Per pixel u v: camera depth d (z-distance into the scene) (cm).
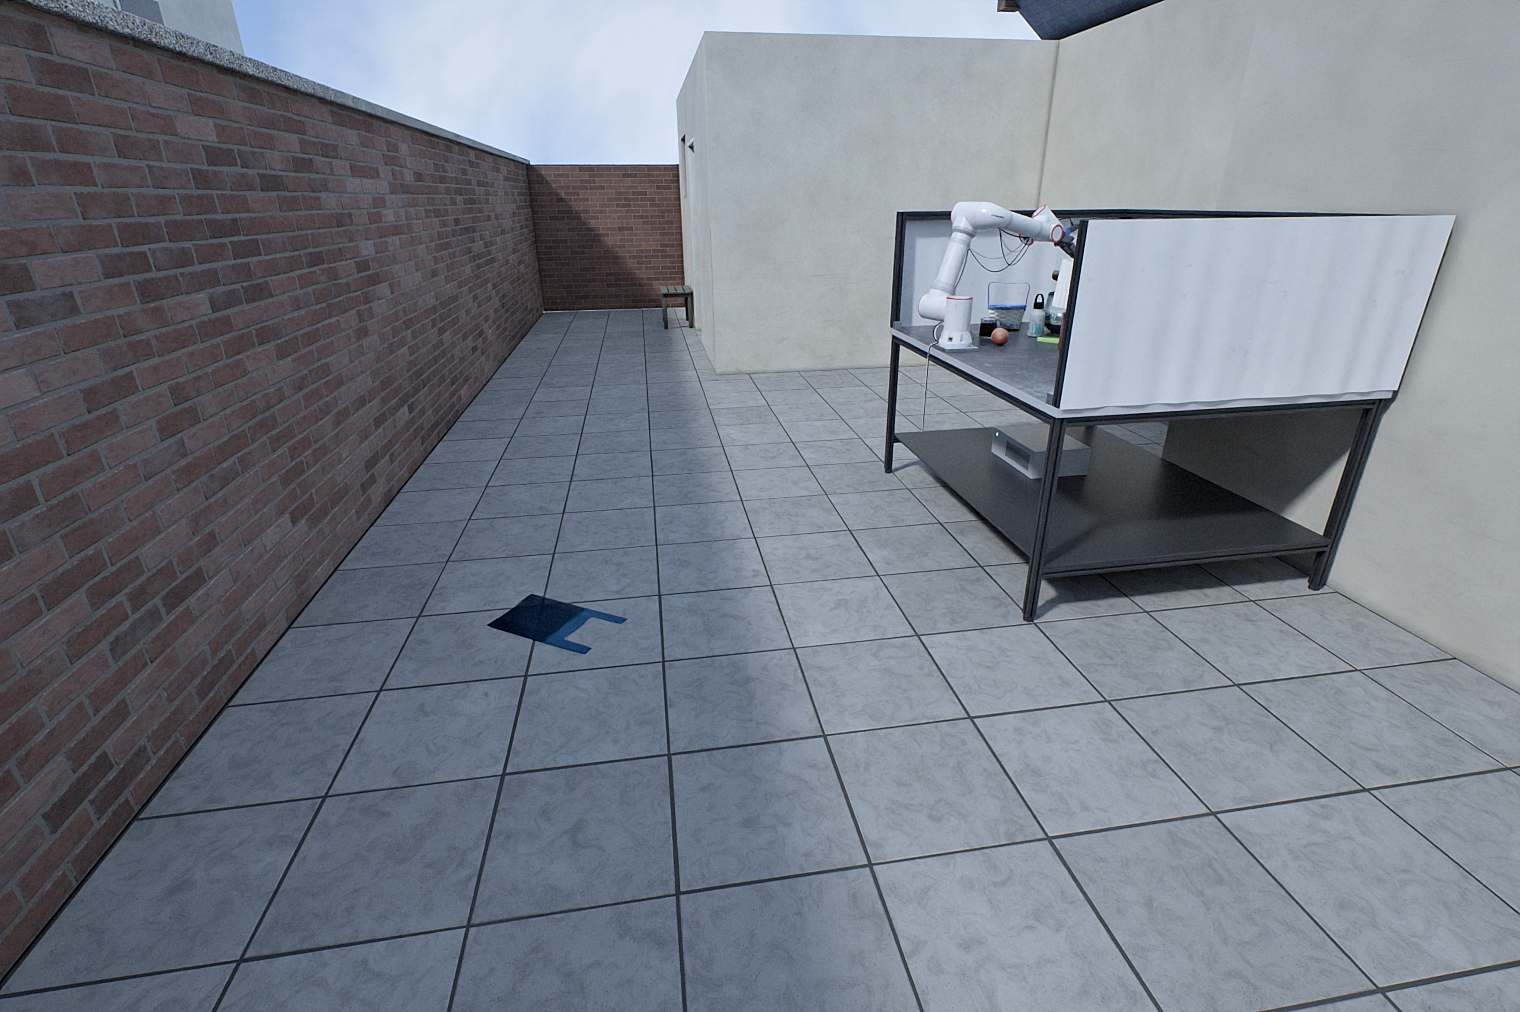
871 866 171.9
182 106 228.4
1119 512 305.0
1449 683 234.0
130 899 165.0
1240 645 254.8
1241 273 227.7
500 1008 142.0
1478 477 236.0
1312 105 284.1
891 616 273.8
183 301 221.9
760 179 593.9
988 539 334.8
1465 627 243.0
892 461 413.0
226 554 234.8
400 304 420.1
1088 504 313.1
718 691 233.0
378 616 276.4
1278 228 224.8
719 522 354.4
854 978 147.0
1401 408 258.7
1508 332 225.0
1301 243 227.8
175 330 217.2
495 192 730.4
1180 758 203.8
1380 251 233.4
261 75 273.0
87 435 180.5
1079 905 161.7
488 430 499.1
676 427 502.6
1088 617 272.6
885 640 259.1
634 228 1002.6
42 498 166.3
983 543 331.0
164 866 173.1
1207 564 310.8
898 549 326.2
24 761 156.6
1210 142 444.1
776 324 641.7
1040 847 176.2
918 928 156.9
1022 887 166.1
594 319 957.0
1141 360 233.6
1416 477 255.2
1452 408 242.2
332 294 329.0
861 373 652.7
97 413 184.7
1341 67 271.5
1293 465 304.0
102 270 189.6
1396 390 259.9
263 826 184.0
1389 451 264.0
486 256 666.1
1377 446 268.2
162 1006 142.9
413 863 173.3
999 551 323.5
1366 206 265.9
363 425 354.4
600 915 160.4
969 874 169.3
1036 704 226.0
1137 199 512.3
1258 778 196.6
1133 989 144.5
